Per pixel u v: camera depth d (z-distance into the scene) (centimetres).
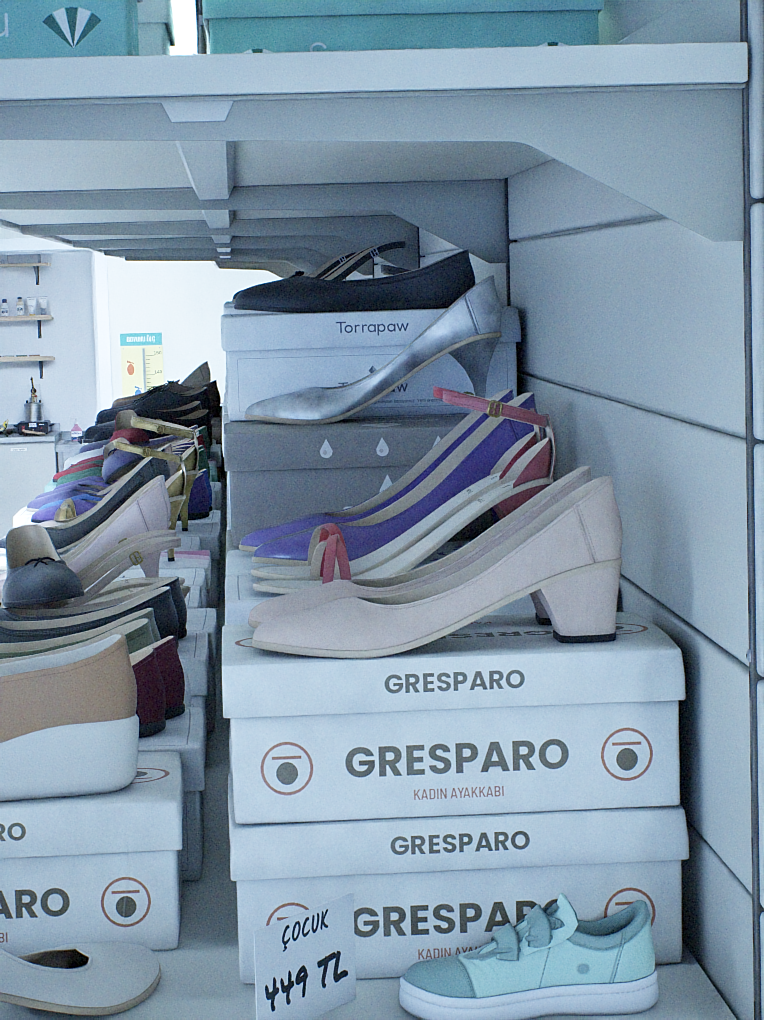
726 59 134.6
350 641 155.2
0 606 244.9
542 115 136.0
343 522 210.6
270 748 155.4
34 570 239.7
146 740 186.6
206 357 1247.4
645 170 136.7
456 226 255.9
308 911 148.7
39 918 164.6
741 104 136.7
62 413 1657.8
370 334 241.5
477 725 156.2
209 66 132.8
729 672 147.4
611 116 136.3
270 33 179.7
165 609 229.9
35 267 1632.3
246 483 223.2
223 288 1244.6
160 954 164.9
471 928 157.6
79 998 148.7
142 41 181.5
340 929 151.6
